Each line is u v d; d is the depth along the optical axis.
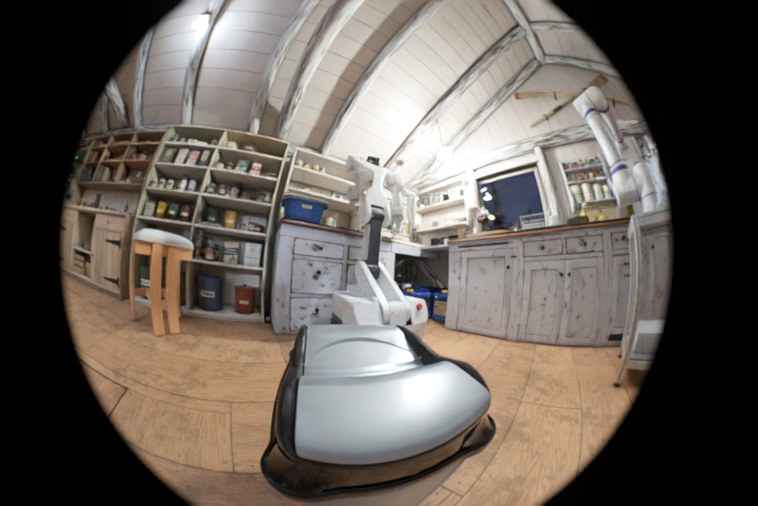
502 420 0.296
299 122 1.618
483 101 1.532
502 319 1.106
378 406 0.108
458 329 1.443
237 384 0.467
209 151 1.071
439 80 1.341
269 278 1.685
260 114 1.297
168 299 0.583
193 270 1.072
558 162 0.950
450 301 1.580
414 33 0.817
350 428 0.083
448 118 1.829
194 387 0.313
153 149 0.706
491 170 1.643
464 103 1.603
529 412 0.263
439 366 0.170
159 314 0.494
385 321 0.914
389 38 0.894
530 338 0.853
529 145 1.160
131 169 0.554
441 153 1.682
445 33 0.759
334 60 1.066
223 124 1.255
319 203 1.400
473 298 1.385
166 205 0.853
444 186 2.224
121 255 0.445
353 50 0.994
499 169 1.551
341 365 0.216
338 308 1.108
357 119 1.755
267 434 0.277
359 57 1.076
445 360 0.192
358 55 1.054
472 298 1.394
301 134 1.762
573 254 0.659
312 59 0.743
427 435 0.074
